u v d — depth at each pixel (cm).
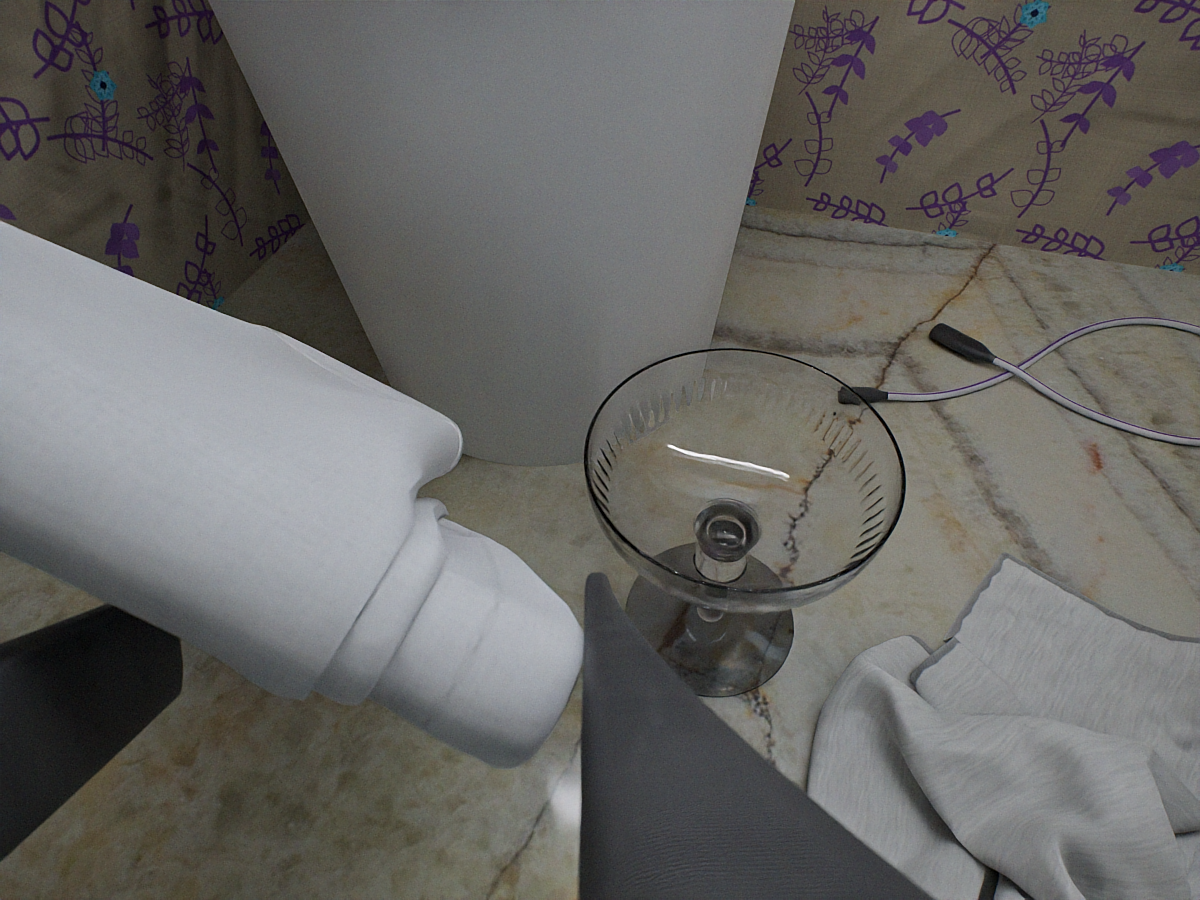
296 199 61.8
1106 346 51.3
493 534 42.3
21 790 7.6
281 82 28.5
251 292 57.6
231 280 57.1
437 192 29.6
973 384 48.4
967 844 29.8
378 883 31.1
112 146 45.2
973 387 48.3
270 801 33.3
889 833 31.5
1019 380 49.4
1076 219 56.0
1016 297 55.0
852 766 32.7
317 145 30.2
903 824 31.8
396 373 43.3
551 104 26.6
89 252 45.4
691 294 38.7
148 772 34.2
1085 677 35.5
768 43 30.4
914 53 51.4
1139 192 53.3
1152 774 29.4
